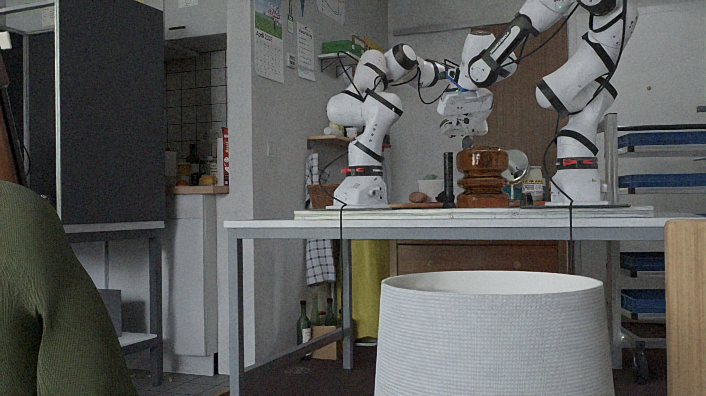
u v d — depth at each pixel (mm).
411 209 2136
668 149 3026
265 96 3371
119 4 2879
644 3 4490
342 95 2315
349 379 3152
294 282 3624
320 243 3708
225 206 3293
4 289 604
